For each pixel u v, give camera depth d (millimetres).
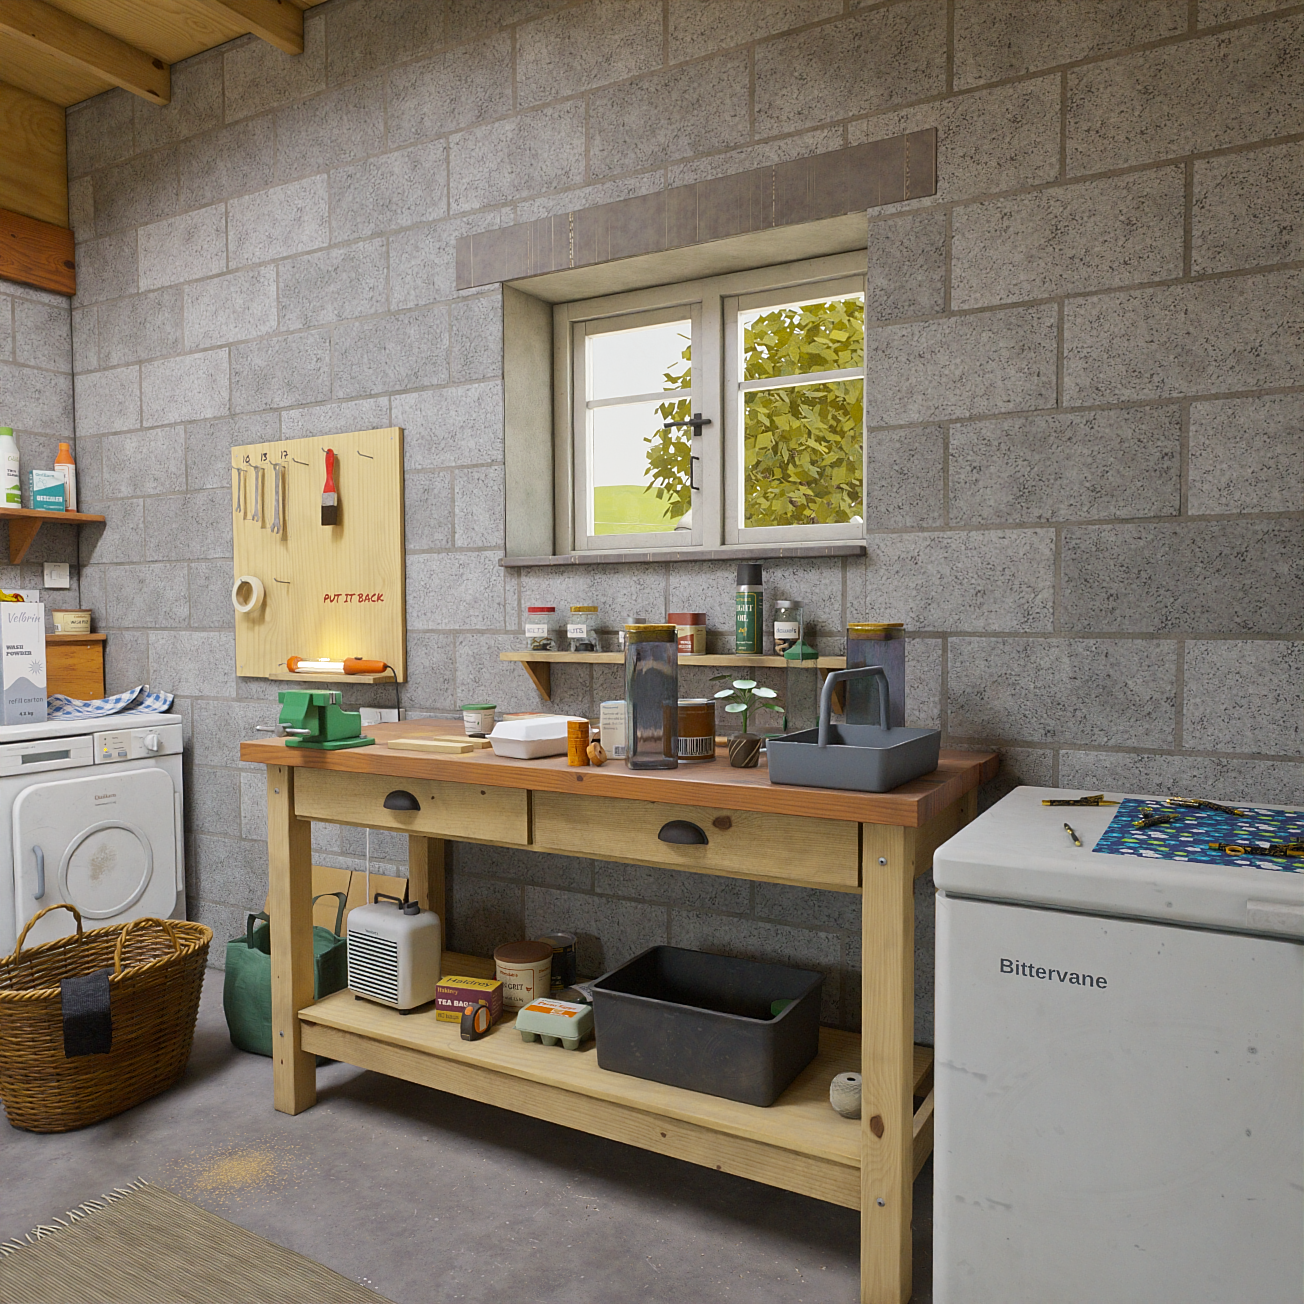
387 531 2972
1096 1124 1354
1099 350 2056
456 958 2816
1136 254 2016
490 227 2774
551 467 2982
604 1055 2120
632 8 2536
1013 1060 1402
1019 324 2128
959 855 1425
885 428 2275
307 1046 2448
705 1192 2119
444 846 2945
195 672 3444
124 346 3556
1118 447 2046
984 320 2162
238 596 3240
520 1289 1818
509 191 2739
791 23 2340
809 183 2330
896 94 2231
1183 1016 1298
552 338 2974
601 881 2687
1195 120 1958
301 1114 2457
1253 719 1953
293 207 3132
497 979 2463
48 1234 1983
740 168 2415
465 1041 2270
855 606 2324
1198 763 2001
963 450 2193
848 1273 1858
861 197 2274
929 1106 1996
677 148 2493
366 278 2999
